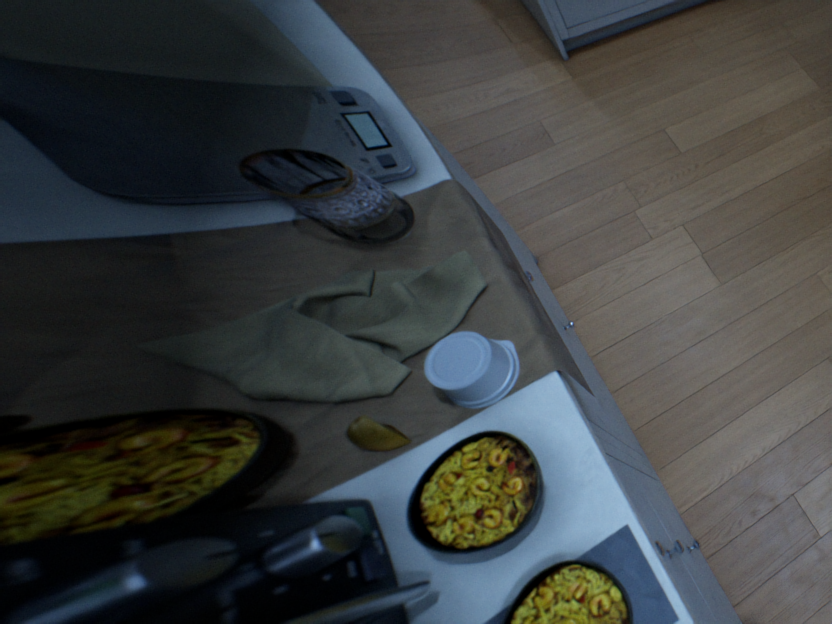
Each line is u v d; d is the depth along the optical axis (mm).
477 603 556
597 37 2168
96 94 737
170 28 739
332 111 769
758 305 1740
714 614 988
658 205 1868
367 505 569
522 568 571
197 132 732
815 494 1507
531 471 565
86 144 711
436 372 593
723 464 1519
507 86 2032
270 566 473
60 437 564
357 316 653
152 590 412
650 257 1778
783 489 1505
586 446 629
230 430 562
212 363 634
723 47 2226
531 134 1948
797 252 1840
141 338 649
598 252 1768
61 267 675
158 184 700
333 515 534
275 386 613
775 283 1780
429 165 773
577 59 2124
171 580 416
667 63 2158
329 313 664
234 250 694
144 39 743
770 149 2019
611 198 1862
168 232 698
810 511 1487
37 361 638
